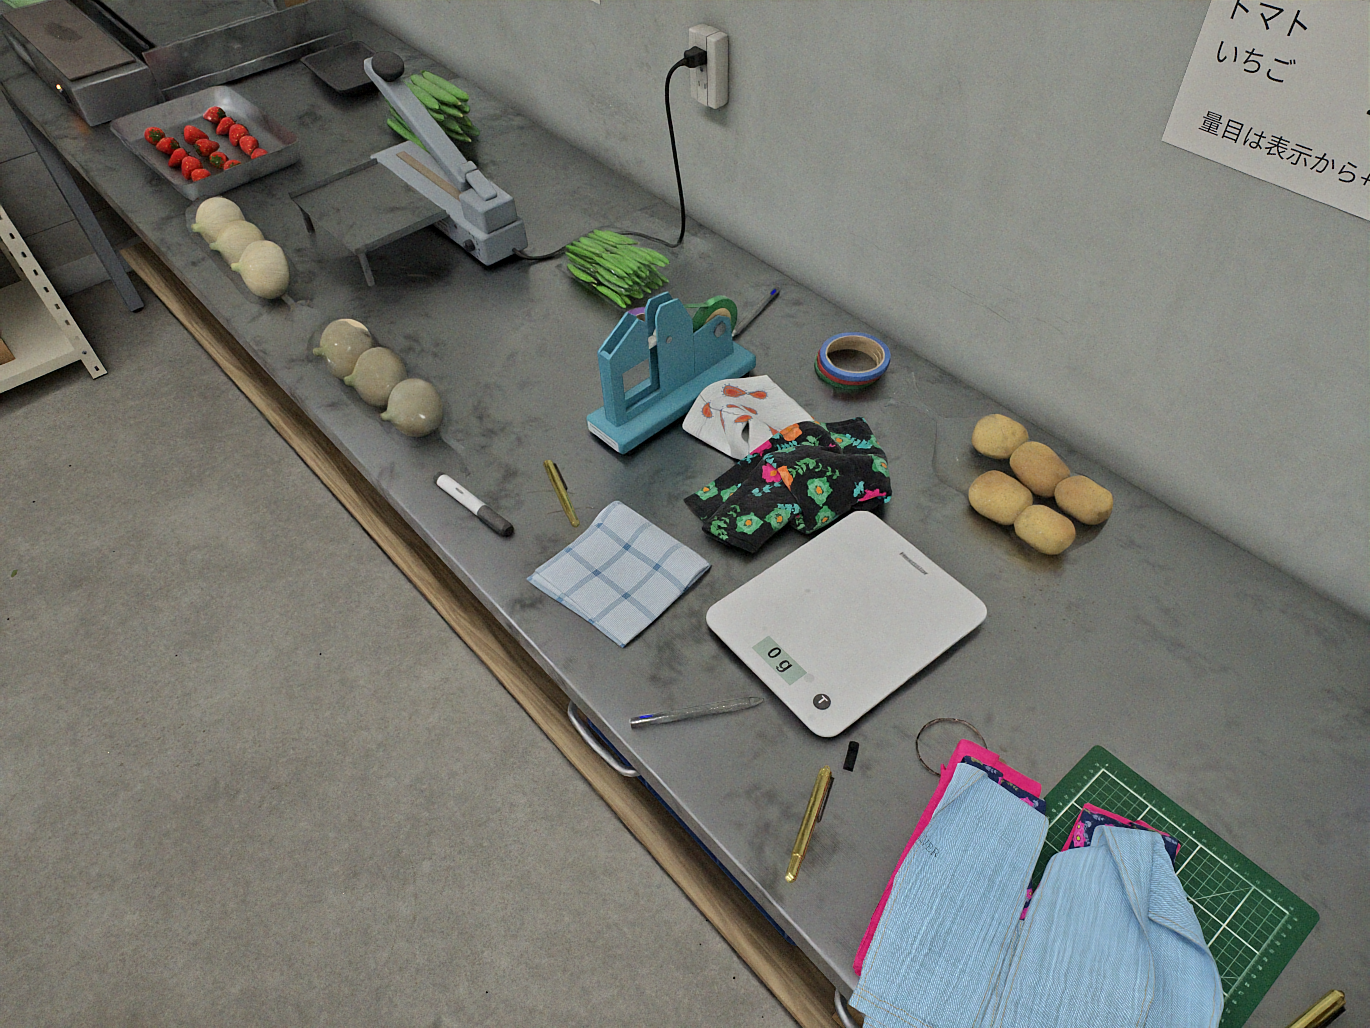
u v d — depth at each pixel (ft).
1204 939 2.787
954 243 4.047
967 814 2.925
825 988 4.678
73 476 7.932
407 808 5.989
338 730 6.353
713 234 5.181
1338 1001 2.649
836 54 4.008
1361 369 3.082
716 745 3.228
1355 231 2.893
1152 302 3.502
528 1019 5.198
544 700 5.744
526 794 6.025
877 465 3.848
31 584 7.217
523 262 5.060
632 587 3.639
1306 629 3.465
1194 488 3.779
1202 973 2.644
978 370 4.315
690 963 5.357
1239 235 3.150
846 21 3.885
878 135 4.058
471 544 3.824
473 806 5.984
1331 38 2.692
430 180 5.236
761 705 3.321
